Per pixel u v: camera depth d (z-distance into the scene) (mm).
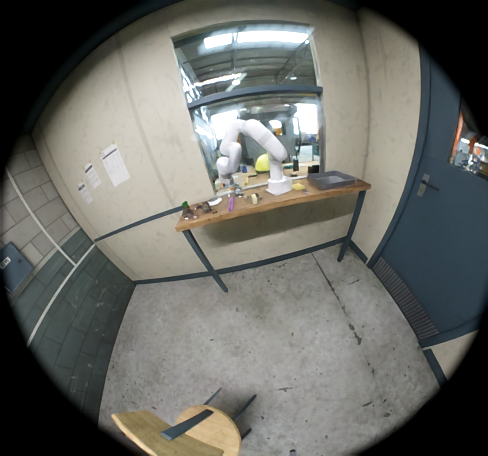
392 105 384
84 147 465
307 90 538
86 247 861
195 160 756
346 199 1080
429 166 332
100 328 703
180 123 599
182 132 635
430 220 401
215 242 1187
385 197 755
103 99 339
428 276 412
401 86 247
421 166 386
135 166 685
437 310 286
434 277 363
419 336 361
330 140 751
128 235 1004
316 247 1427
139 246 1101
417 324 416
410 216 559
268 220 1115
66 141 362
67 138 355
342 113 623
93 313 705
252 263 1430
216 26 249
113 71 252
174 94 482
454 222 236
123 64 250
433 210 371
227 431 171
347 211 1171
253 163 3564
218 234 1137
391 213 725
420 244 491
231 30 505
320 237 1340
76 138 396
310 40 320
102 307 845
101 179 653
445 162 223
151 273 1375
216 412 245
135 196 810
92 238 938
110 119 442
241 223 1099
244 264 1423
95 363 428
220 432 165
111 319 891
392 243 760
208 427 181
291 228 1203
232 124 537
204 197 920
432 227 390
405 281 616
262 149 3235
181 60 4067
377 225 903
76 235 753
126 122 496
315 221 1192
